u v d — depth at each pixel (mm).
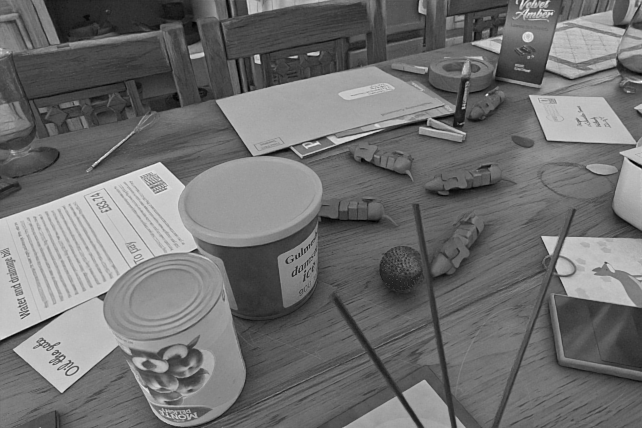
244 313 391
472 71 821
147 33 764
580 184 539
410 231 485
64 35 2109
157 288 292
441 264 418
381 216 491
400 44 2154
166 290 290
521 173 564
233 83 1950
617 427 306
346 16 902
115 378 357
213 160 633
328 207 498
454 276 427
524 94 757
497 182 537
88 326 400
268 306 383
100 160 637
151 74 793
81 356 374
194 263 310
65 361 371
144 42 766
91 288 437
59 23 2075
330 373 351
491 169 532
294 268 368
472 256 447
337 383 343
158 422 326
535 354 354
